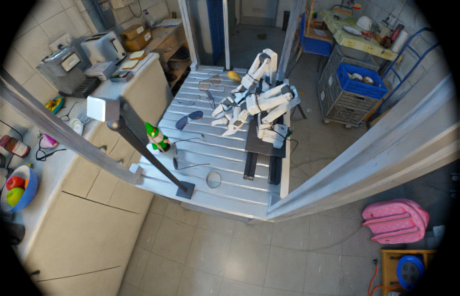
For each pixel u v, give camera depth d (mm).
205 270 973
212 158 621
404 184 1168
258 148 583
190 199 534
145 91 910
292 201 300
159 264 994
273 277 924
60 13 617
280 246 1034
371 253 916
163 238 1097
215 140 666
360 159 124
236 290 894
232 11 2344
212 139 669
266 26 3159
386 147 95
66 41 692
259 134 556
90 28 835
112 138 729
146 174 595
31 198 391
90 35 863
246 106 455
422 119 66
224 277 944
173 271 969
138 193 1011
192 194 546
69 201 520
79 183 567
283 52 755
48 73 573
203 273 962
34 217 386
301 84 1975
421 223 629
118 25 1000
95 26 825
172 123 729
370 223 956
